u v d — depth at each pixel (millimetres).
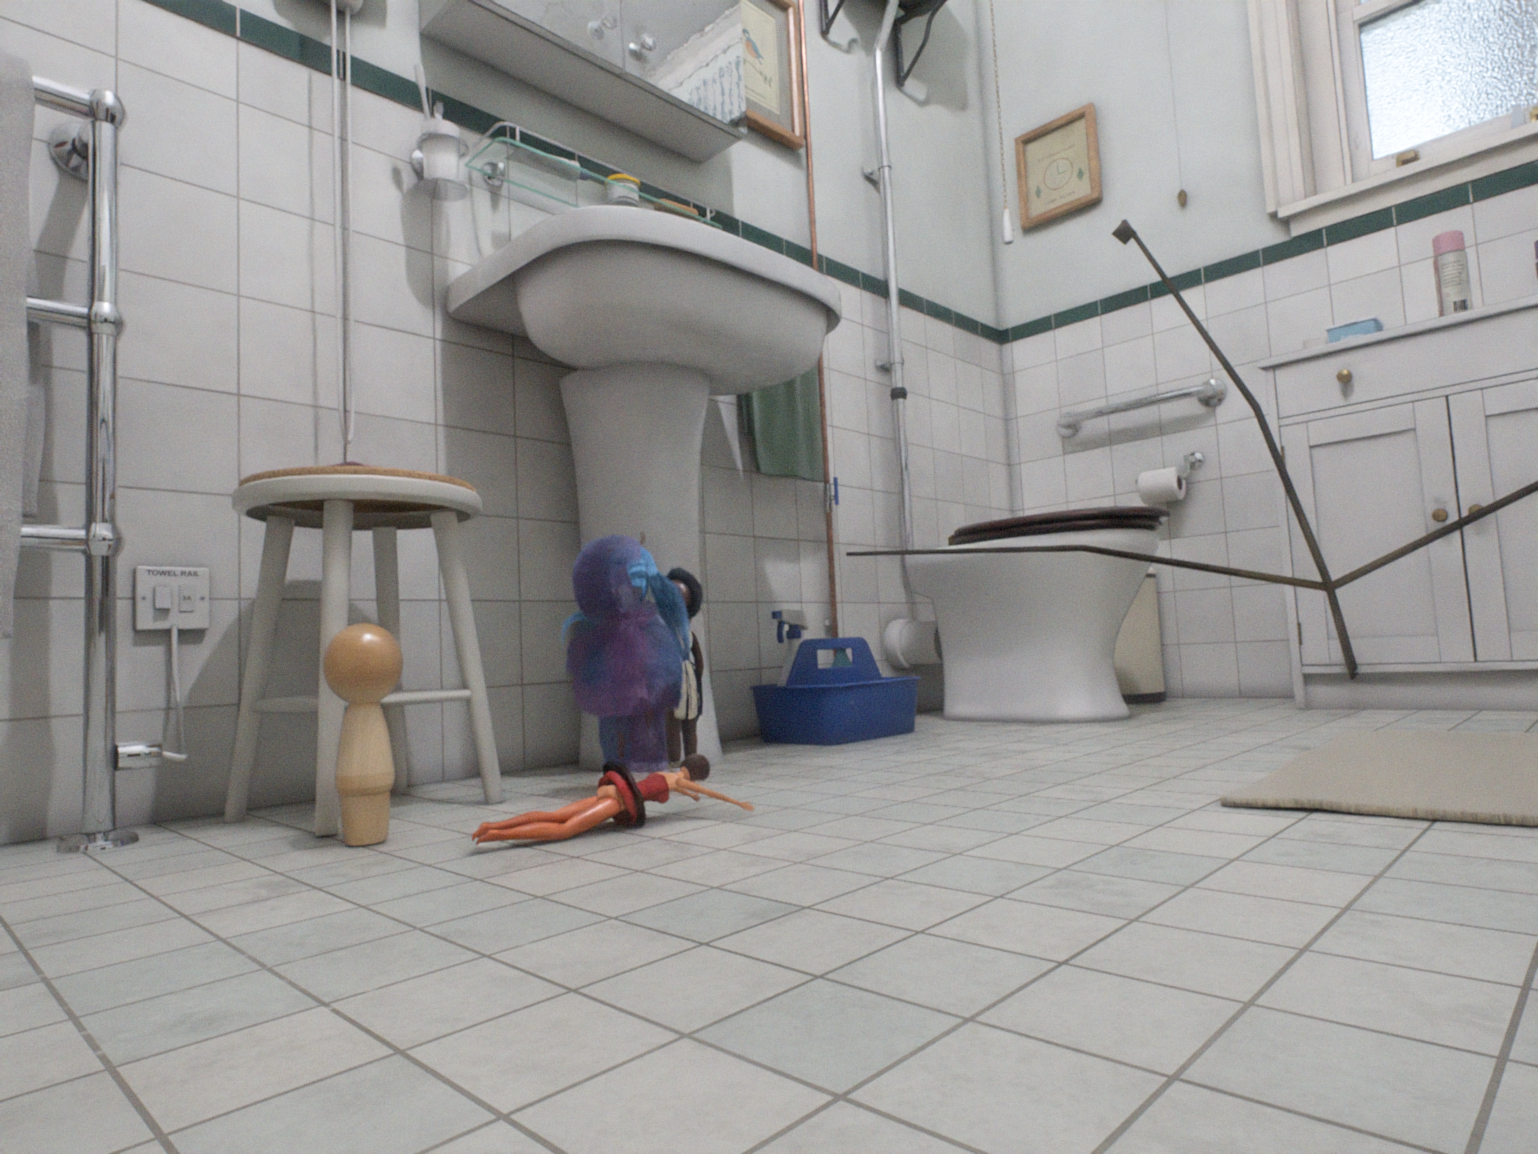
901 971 524
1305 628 2018
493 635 1584
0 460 1000
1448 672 1854
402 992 530
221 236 1330
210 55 1341
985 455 2839
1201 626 2520
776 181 2249
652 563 1248
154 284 1263
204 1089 418
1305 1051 401
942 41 2894
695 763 1070
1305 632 2018
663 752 1226
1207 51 2550
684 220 1352
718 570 1980
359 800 973
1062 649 2000
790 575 2145
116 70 1253
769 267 1468
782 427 2042
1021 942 564
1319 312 2334
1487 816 819
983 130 3036
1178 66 2605
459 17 1559
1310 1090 368
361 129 1495
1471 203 2120
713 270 1407
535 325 1435
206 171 1323
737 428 2062
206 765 1256
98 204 1108
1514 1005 438
